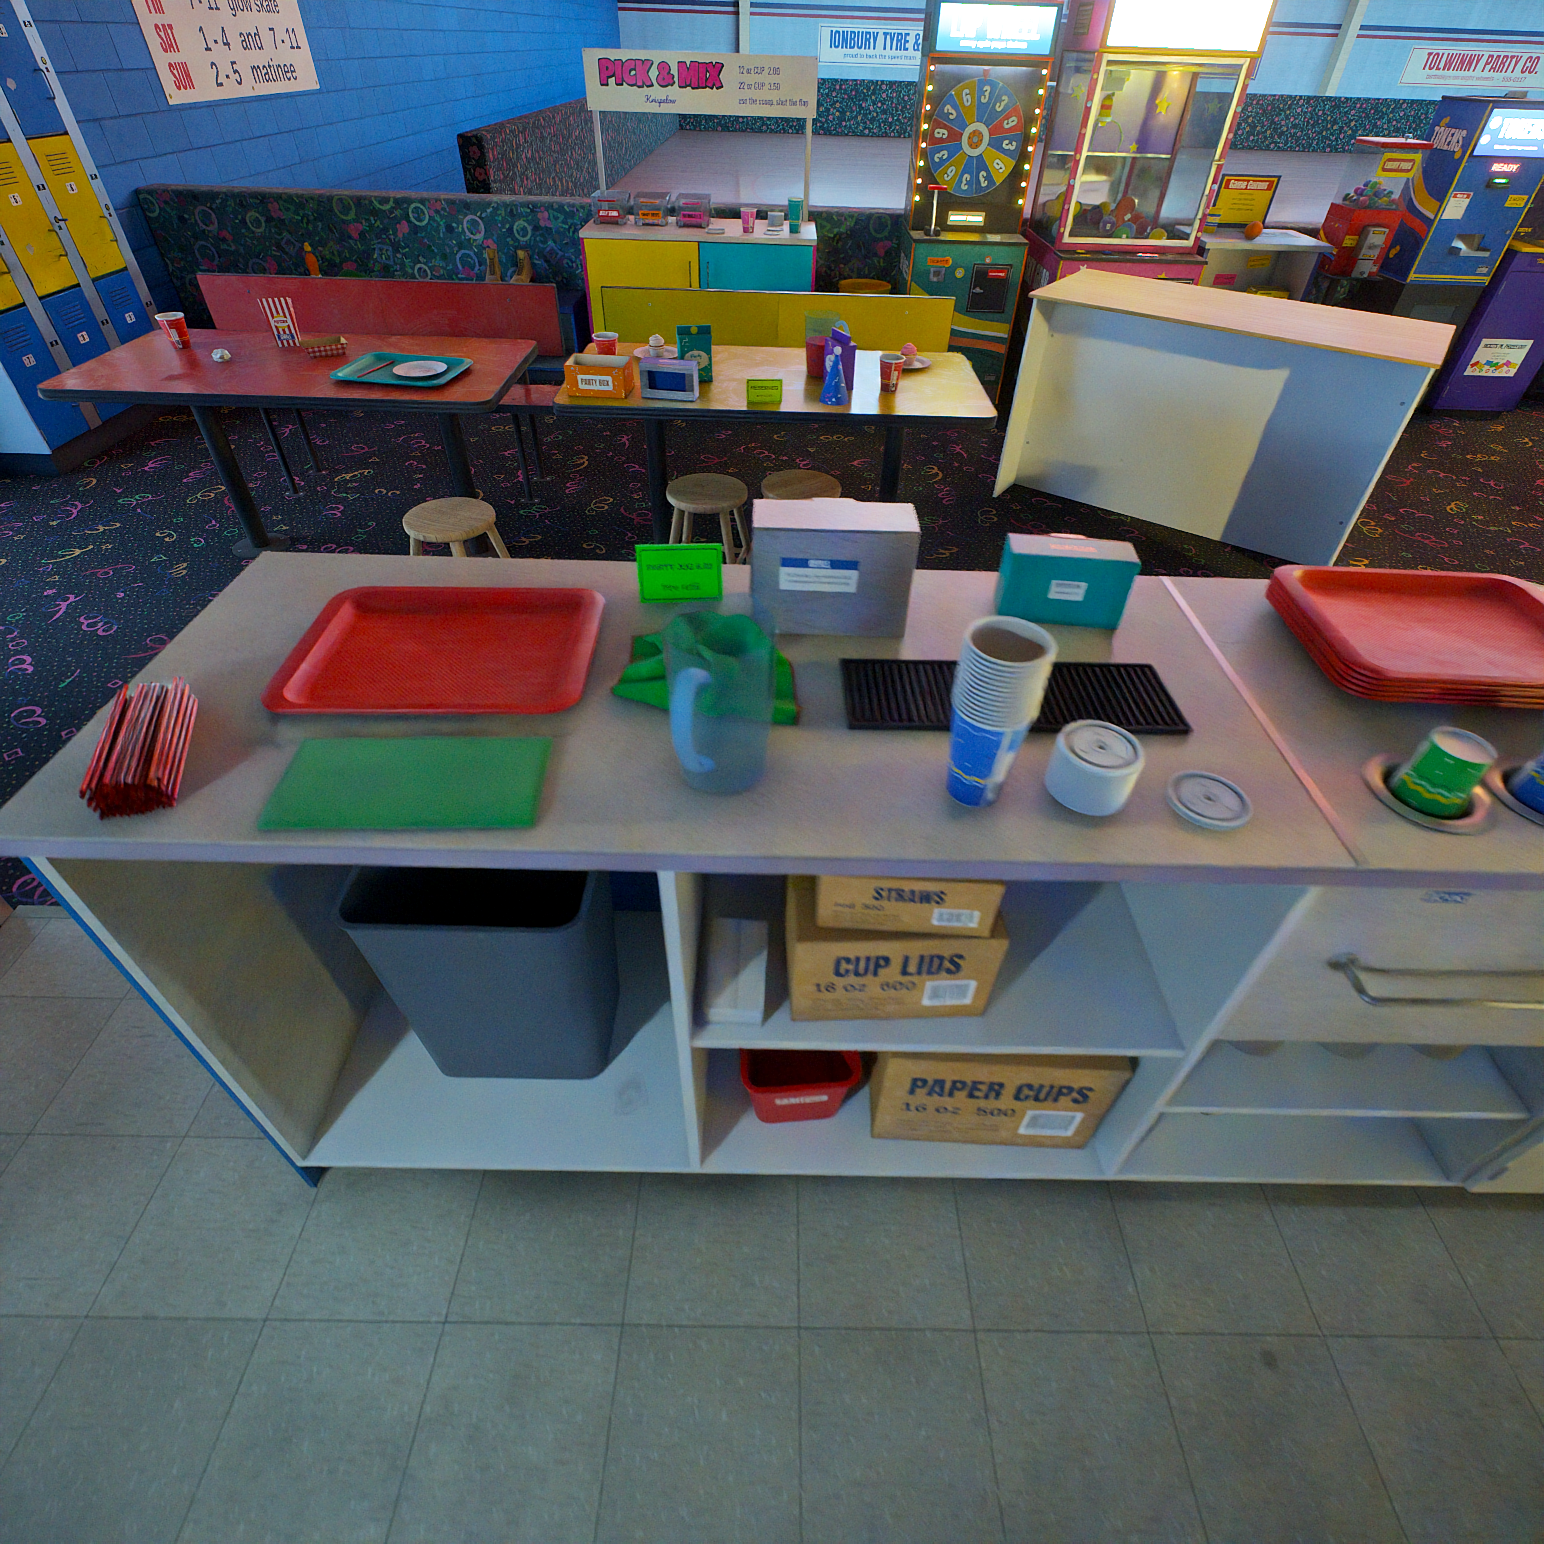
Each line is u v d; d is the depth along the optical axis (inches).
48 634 114.77
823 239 196.07
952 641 47.96
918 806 37.52
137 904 42.23
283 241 197.03
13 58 141.15
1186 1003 48.15
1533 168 168.84
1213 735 42.02
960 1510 48.80
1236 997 43.60
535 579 52.04
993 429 186.42
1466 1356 55.31
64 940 77.03
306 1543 46.98
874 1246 59.37
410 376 111.85
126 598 122.40
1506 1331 56.47
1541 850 36.51
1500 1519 49.16
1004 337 185.64
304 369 114.04
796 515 44.77
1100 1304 57.01
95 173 158.66
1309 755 41.03
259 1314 55.22
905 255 184.10
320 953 59.77
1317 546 137.91
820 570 45.28
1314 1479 50.31
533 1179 62.18
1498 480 171.86
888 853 35.30
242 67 227.58
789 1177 62.80
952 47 158.97
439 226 194.80
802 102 176.38
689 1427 51.36
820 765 39.45
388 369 114.62
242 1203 60.36
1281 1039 46.41
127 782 34.80
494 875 61.94
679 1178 62.52
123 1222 59.19
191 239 196.88
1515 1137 54.50
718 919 51.86
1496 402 197.77
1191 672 46.24
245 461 161.44
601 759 39.34
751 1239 59.49
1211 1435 51.78
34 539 135.27
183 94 205.50
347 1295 56.18
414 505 148.75
